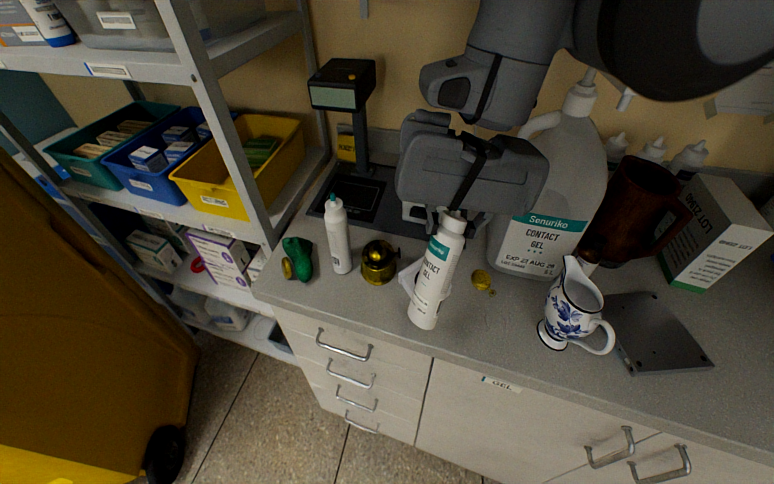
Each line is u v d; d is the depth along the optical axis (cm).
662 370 44.8
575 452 64.7
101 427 88.7
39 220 79.3
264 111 104.9
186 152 80.8
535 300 56.2
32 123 134.5
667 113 66.9
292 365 143.4
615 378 46.0
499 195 32.9
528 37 21.9
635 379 45.8
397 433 105.9
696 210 53.7
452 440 89.3
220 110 51.5
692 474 53.7
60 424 77.0
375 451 117.8
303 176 89.8
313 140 105.8
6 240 71.5
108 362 95.8
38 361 74.7
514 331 52.2
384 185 82.9
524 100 24.5
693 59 14.5
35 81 133.6
